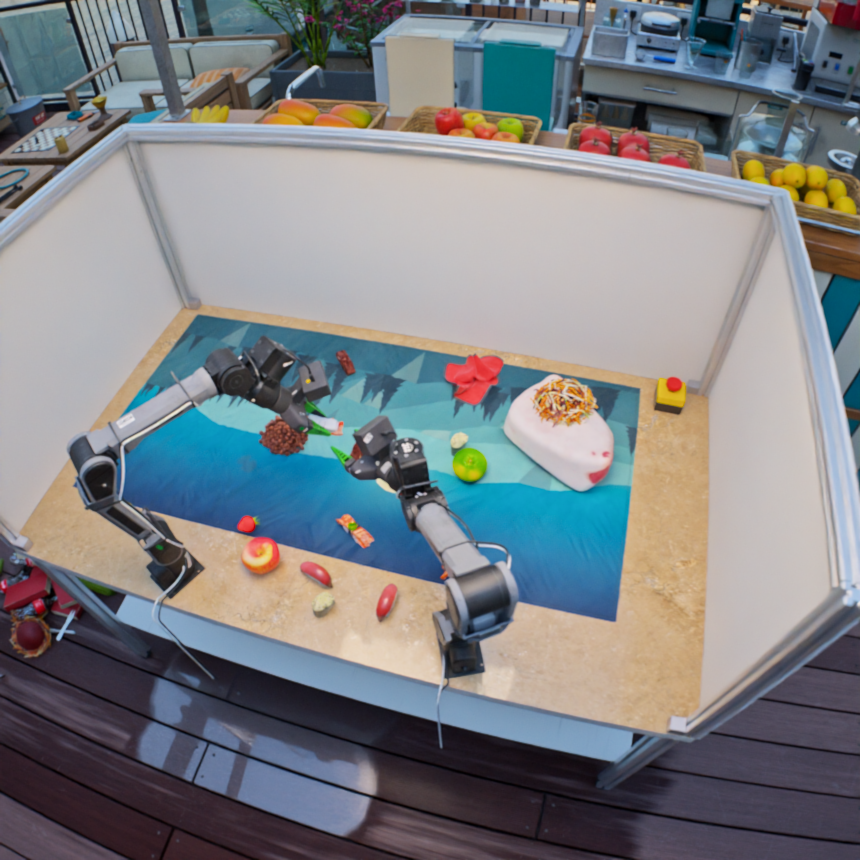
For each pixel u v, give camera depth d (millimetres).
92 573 1282
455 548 896
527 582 1266
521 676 1145
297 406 1186
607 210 1288
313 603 1200
